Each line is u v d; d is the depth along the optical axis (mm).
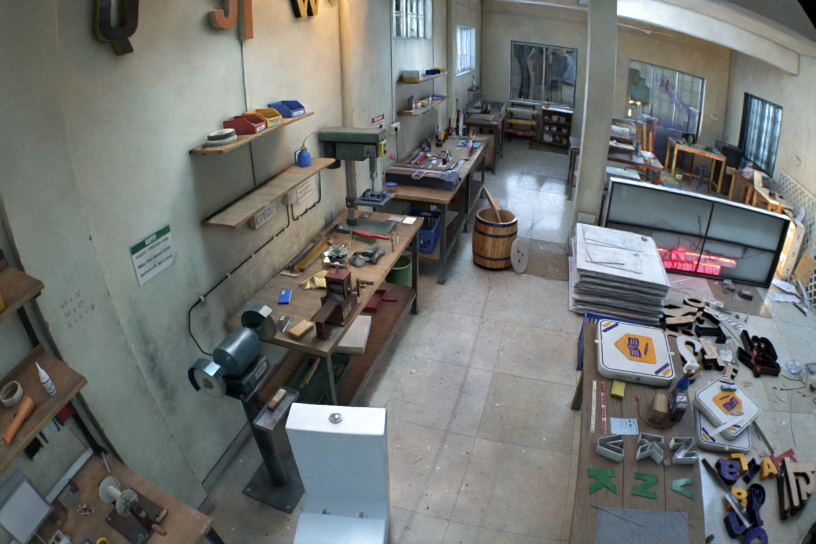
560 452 2359
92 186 1259
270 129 1937
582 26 7014
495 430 2549
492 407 2713
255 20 1886
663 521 1385
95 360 1297
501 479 2238
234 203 2057
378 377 2980
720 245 3813
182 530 1125
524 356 3114
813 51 2671
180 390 1891
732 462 1970
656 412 1835
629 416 1929
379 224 3059
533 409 2674
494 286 3918
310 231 2927
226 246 2108
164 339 1760
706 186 6798
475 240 4112
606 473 1659
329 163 2568
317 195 2931
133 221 1493
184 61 1535
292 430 1514
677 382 1976
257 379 1774
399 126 4120
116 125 1298
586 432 1880
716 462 2044
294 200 2590
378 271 2584
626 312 3350
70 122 1089
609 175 4129
